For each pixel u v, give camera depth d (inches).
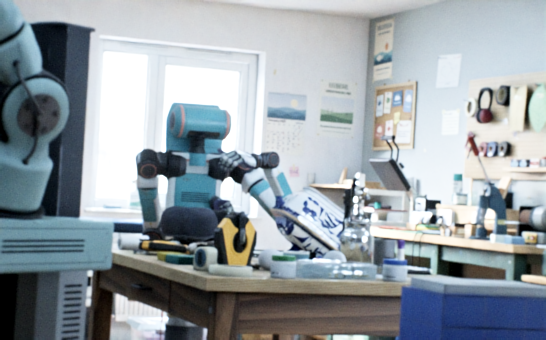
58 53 85.24
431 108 335.03
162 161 204.50
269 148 363.50
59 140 85.25
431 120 334.64
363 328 142.11
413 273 157.85
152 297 160.21
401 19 354.77
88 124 345.77
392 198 353.47
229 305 136.14
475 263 261.00
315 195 183.77
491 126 303.80
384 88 360.80
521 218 258.97
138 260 158.38
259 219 361.62
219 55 364.66
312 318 139.98
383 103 361.54
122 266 175.52
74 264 79.38
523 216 258.27
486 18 311.28
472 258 262.23
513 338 80.23
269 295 138.21
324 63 369.54
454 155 322.03
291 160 366.26
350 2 343.81
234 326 136.36
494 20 307.69
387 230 297.65
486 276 304.23
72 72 85.86
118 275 177.28
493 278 301.22
